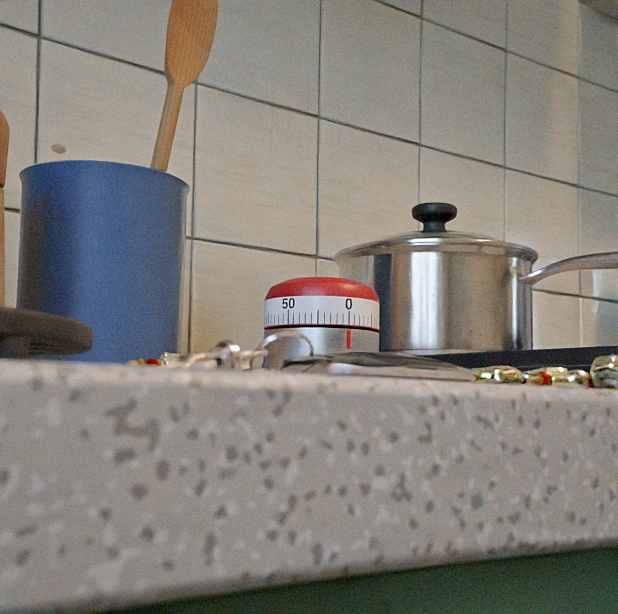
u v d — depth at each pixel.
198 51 0.645
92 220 0.601
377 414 0.176
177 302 0.639
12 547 0.131
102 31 0.811
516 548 0.199
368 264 0.747
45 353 0.313
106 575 0.139
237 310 0.875
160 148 0.629
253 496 0.157
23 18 0.768
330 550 0.166
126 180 0.609
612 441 0.223
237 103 0.895
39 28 0.779
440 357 0.636
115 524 0.141
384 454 0.177
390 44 1.034
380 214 1.004
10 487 0.132
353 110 0.991
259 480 0.158
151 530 0.145
